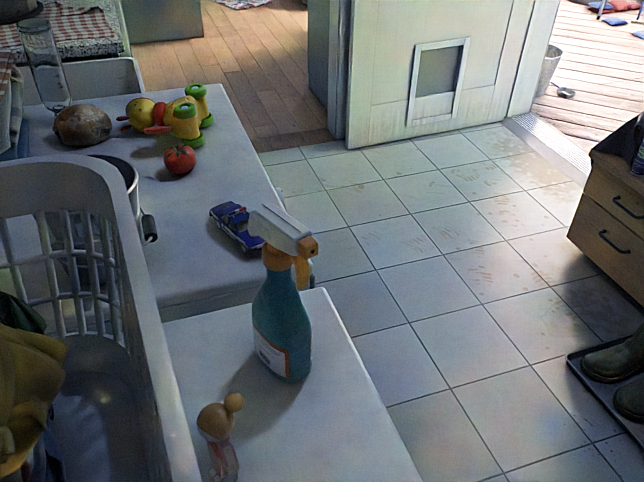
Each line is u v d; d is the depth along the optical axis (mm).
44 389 416
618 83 3750
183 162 1008
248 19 4654
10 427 408
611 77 3837
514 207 2664
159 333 383
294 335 626
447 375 1909
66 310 769
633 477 1646
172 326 749
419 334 2047
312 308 777
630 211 2038
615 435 1750
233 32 4418
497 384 1884
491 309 2149
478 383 1886
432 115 3111
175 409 337
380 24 2682
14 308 530
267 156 2995
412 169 2912
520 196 2734
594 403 1835
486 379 1899
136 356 540
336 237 2474
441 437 1730
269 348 654
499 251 2414
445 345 2009
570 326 2089
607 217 2184
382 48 2760
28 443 411
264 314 636
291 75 3807
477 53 2980
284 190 2751
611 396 1855
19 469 528
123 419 635
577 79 3797
